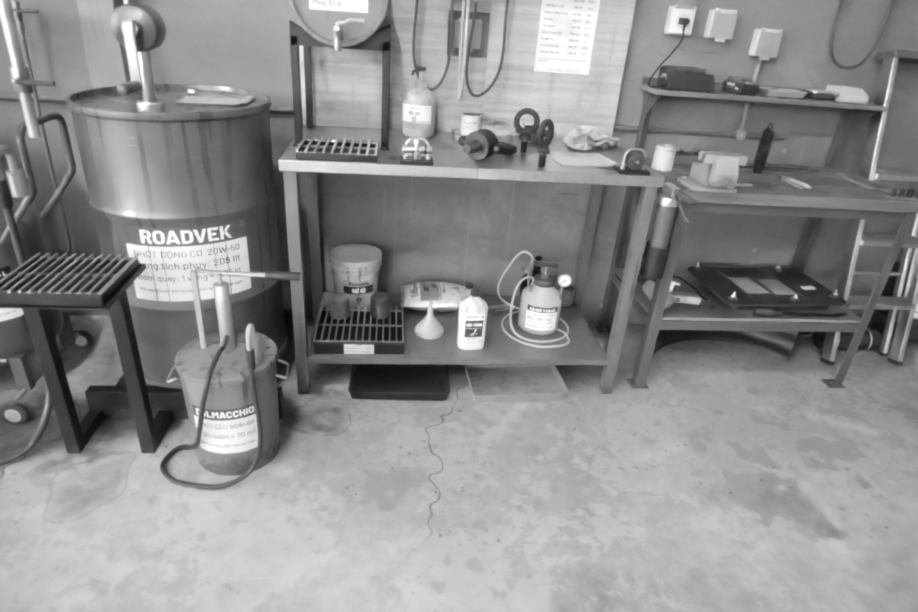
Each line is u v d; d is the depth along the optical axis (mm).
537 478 1843
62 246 2384
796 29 2257
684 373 2449
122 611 1354
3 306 1441
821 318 2289
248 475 1710
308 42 1800
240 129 1700
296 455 1860
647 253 2022
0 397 2005
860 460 2021
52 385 1677
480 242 2547
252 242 1866
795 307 2326
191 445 1740
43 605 1350
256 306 1961
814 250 2718
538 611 1433
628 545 1631
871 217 2085
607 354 2221
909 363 2653
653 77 2251
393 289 2612
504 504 1737
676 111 2363
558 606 1448
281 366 2294
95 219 1774
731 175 1882
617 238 2537
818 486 1891
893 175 2350
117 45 1982
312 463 1834
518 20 2121
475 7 2033
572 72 2218
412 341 2227
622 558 1590
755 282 2449
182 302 1805
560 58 2191
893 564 1625
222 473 1757
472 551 1579
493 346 2235
